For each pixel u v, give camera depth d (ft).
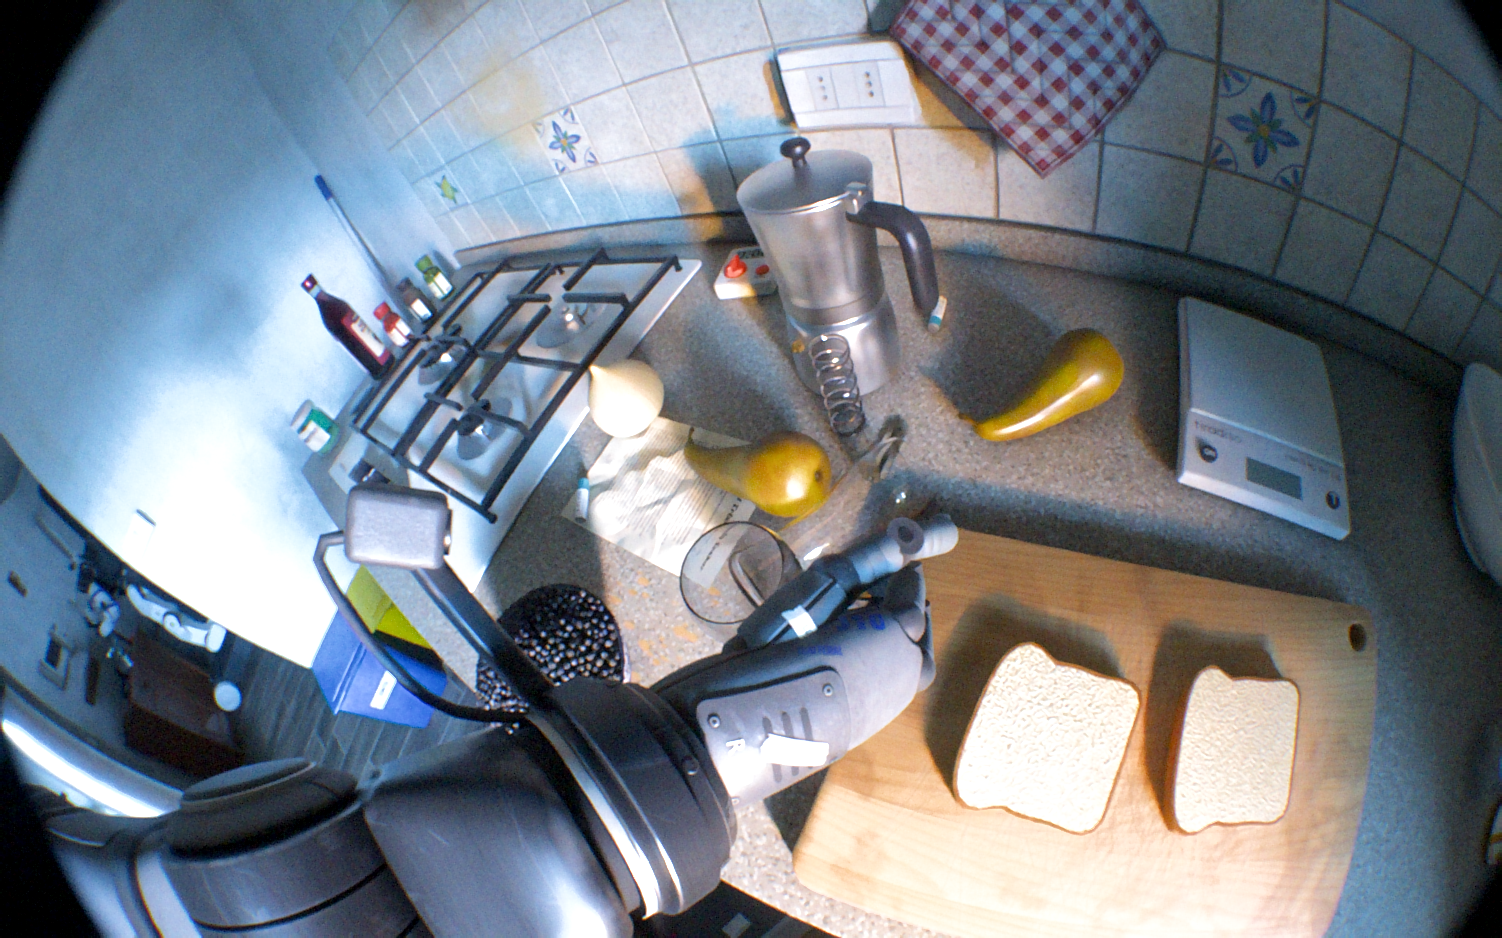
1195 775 0.576
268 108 2.056
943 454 1.210
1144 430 1.078
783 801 0.863
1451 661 0.361
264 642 3.167
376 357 2.477
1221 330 1.071
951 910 0.618
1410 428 0.718
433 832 0.199
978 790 0.706
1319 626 0.621
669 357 1.714
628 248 2.342
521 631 0.897
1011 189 1.356
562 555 1.354
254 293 2.689
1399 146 0.384
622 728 0.306
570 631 0.929
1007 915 0.582
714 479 1.246
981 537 1.006
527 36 1.409
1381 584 0.606
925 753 0.801
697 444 1.340
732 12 1.174
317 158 2.662
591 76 1.539
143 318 1.615
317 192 2.940
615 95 1.599
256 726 4.945
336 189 3.007
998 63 0.889
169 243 1.666
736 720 0.378
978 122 1.217
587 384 1.741
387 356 2.557
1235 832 0.497
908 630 0.470
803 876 0.721
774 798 0.870
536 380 1.867
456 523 1.543
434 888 0.185
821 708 0.400
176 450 2.194
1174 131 0.907
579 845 0.232
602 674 0.888
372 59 1.596
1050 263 1.481
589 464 1.527
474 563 1.413
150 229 1.414
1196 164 0.941
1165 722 0.680
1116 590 0.853
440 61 1.584
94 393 1.212
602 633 0.937
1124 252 1.293
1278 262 0.979
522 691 0.337
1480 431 0.444
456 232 2.874
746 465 1.125
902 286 1.605
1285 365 0.942
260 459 3.085
